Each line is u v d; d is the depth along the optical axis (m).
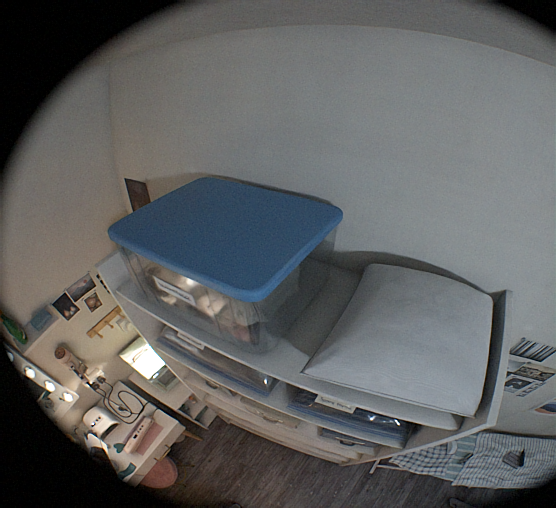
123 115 0.706
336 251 0.758
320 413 0.720
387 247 0.691
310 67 0.465
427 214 0.598
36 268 0.681
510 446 1.018
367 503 1.268
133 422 1.027
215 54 0.489
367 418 0.664
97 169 0.811
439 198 0.564
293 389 0.793
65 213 0.751
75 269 0.871
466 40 0.330
